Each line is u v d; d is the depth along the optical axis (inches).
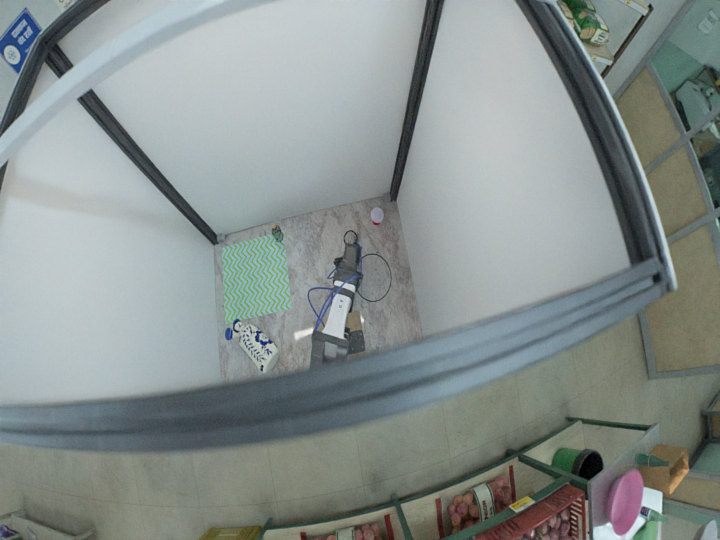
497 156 17.16
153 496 61.68
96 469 62.06
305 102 27.60
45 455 61.19
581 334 5.83
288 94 26.13
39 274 12.55
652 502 31.18
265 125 28.95
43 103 7.27
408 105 30.17
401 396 5.64
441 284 32.52
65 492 59.15
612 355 68.86
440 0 18.46
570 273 12.07
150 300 26.91
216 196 37.38
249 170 34.76
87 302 17.42
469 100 19.11
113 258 21.35
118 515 59.49
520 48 12.18
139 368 23.29
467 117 20.01
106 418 5.45
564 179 11.47
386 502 62.90
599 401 66.12
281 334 43.88
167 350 28.92
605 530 31.34
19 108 9.44
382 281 45.53
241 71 22.25
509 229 17.33
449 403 67.75
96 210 19.21
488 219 19.92
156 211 29.70
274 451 65.54
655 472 28.87
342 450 65.71
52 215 13.97
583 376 67.96
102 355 18.42
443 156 26.09
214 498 62.53
